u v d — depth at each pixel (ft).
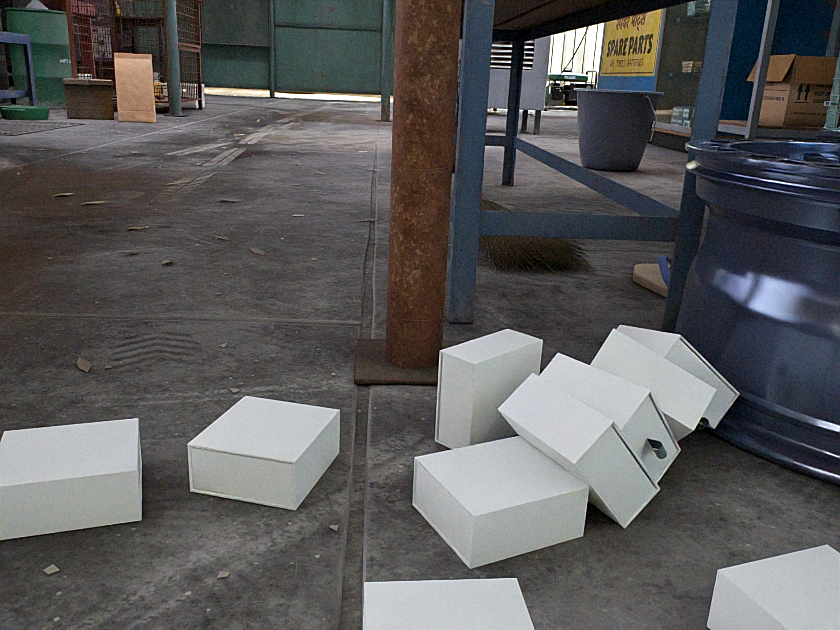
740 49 10.852
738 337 2.132
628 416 1.710
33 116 12.248
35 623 1.315
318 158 8.721
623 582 1.497
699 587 1.493
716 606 1.352
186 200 5.566
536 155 5.990
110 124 12.219
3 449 1.642
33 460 1.603
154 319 2.952
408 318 2.445
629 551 1.598
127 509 1.604
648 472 1.660
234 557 1.518
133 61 12.764
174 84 14.821
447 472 1.639
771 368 2.041
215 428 1.783
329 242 4.398
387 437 2.053
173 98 14.901
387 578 1.476
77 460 1.611
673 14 12.461
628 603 1.437
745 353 2.110
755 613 1.264
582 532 1.640
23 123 11.356
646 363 1.868
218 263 3.806
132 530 1.591
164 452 1.918
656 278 3.696
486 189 6.851
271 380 2.396
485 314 3.177
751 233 2.116
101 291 3.248
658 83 12.792
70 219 4.703
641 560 1.570
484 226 2.938
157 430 2.032
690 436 2.143
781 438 2.028
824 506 1.809
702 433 2.165
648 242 4.823
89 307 3.028
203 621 1.339
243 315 3.018
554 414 1.667
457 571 1.507
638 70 13.693
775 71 9.791
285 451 1.690
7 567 1.457
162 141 9.850
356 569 1.515
